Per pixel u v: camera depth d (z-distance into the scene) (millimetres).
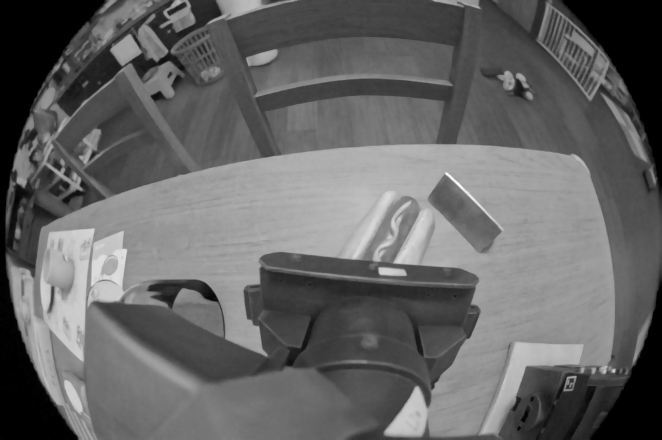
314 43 1430
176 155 509
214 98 1346
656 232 633
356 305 125
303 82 405
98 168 490
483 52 1312
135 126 1431
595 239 210
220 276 251
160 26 1007
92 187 526
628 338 547
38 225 942
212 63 1524
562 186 239
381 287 129
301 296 136
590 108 1110
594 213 221
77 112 295
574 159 249
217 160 1169
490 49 1330
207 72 1414
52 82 697
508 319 206
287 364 120
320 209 261
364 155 275
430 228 201
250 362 65
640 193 805
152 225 281
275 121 1202
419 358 96
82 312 254
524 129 1065
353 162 274
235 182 283
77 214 323
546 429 93
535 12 1060
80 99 1229
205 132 1250
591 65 1036
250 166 287
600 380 54
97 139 1466
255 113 433
